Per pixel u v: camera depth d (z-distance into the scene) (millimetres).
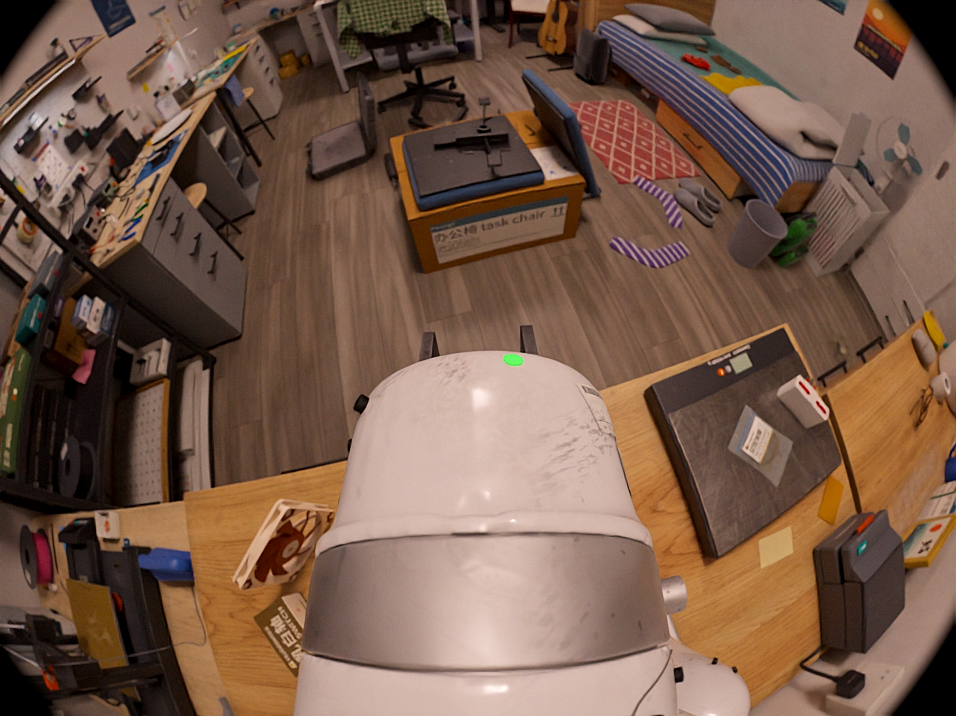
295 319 1524
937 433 325
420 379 92
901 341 424
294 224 1781
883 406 385
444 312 1464
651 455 424
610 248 1527
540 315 1422
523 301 1453
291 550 360
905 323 968
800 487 342
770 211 1270
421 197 1198
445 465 72
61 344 707
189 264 1150
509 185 1225
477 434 76
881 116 844
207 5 1720
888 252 988
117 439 1019
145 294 1049
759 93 1135
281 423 1336
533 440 75
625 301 1416
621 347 1339
